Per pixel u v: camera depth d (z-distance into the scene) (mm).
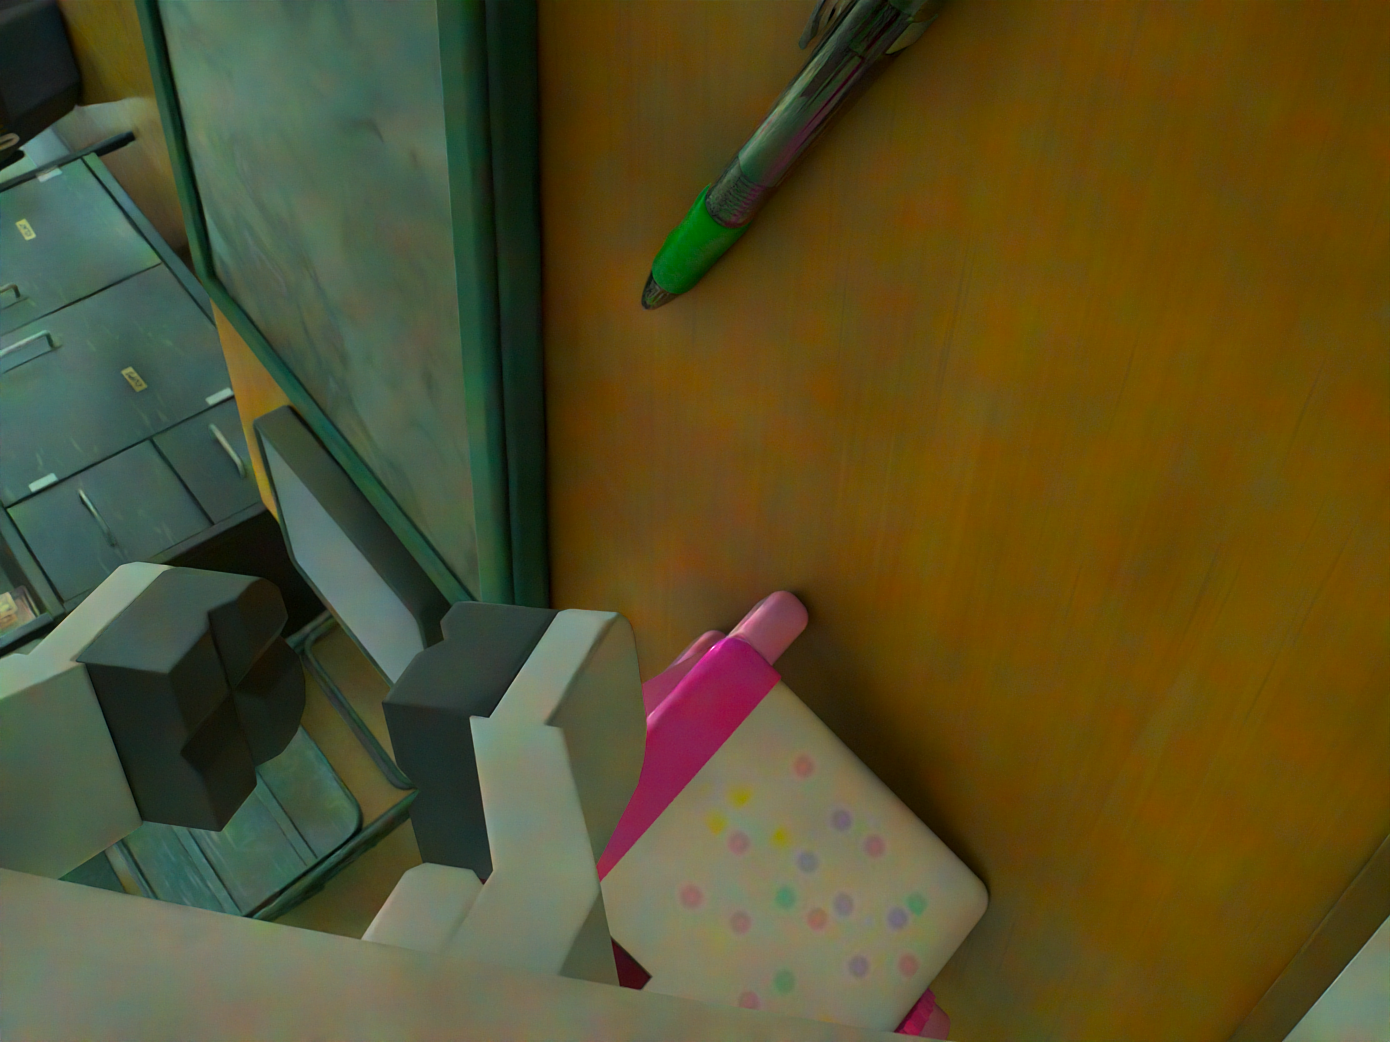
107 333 3354
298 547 596
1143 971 280
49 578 2953
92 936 99
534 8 293
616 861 287
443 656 137
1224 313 195
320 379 469
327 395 470
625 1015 91
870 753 326
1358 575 196
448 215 336
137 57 3452
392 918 109
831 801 303
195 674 142
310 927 3018
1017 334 228
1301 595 206
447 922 109
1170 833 254
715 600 353
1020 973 318
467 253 331
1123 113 193
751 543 326
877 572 291
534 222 331
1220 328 196
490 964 97
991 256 225
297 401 492
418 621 505
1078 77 196
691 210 269
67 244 3524
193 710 142
